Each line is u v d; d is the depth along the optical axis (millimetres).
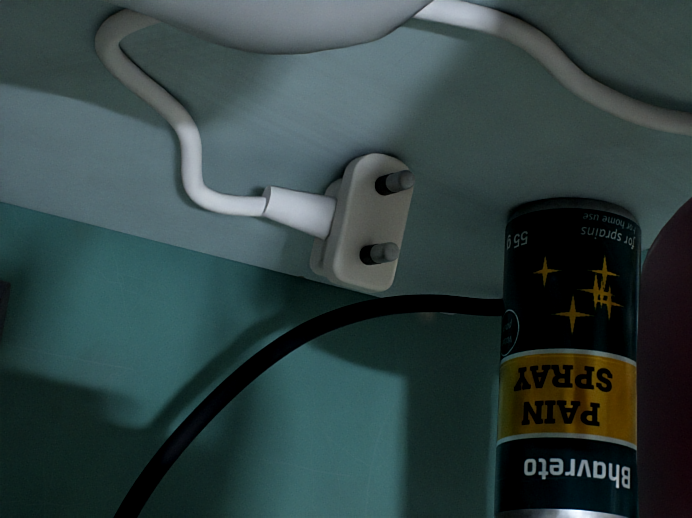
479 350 538
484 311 470
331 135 363
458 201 402
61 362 446
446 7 287
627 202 393
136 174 399
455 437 522
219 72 332
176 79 337
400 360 517
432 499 510
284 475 479
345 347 505
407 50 314
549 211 391
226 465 469
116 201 422
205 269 482
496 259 448
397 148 368
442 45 310
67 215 438
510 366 385
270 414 482
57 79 342
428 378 522
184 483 459
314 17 152
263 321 489
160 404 461
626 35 300
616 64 313
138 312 464
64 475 438
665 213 399
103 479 444
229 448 471
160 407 461
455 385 528
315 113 350
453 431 522
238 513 467
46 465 435
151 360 463
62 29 316
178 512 455
